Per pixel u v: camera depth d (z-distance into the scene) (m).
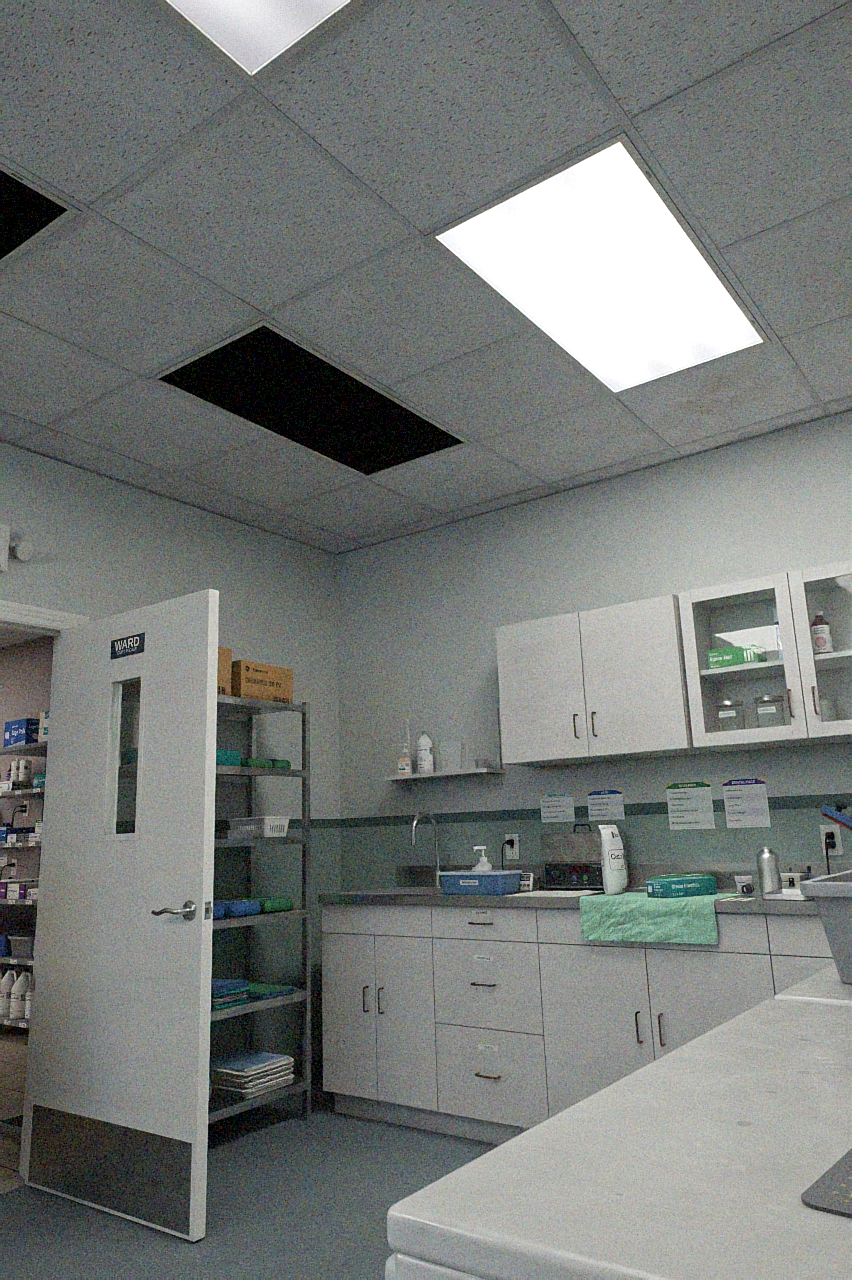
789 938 2.902
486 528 4.591
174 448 3.740
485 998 3.521
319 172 2.231
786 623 3.323
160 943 3.015
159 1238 2.769
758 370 3.269
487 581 4.536
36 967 3.482
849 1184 0.488
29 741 6.207
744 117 2.110
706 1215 0.458
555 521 4.351
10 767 6.741
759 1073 0.715
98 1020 3.144
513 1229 0.448
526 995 3.419
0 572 3.517
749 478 3.812
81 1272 2.574
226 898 4.168
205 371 3.144
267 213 2.367
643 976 3.163
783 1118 0.605
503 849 4.239
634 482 4.131
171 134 2.100
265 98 2.002
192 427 3.557
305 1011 3.936
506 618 4.432
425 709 4.643
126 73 1.935
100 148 2.136
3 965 6.217
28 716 6.897
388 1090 3.723
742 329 3.000
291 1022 4.369
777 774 3.557
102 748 3.384
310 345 2.991
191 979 2.899
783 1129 0.583
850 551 3.526
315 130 2.099
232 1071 3.710
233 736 4.355
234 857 4.244
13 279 2.610
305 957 3.985
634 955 3.194
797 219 2.463
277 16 1.815
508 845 4.220
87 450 3.735
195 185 2.262
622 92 2.026
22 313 2.774
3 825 6.608
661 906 3.133
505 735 3.967
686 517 3.953
